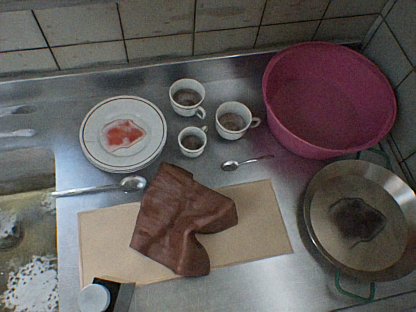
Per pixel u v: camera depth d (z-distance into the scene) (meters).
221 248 0.672
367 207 0.730
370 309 0.635
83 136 0.728
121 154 0.730
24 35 0.645
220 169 0.752
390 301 0.644
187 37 0.735
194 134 0.754
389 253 0.688
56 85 0.755
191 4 0.661
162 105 0.818
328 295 0.648
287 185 0.745
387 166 0.747
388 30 0.776
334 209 0.723
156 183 0.695
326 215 0.716
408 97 0.748
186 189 0.694
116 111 0.772
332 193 0.740
